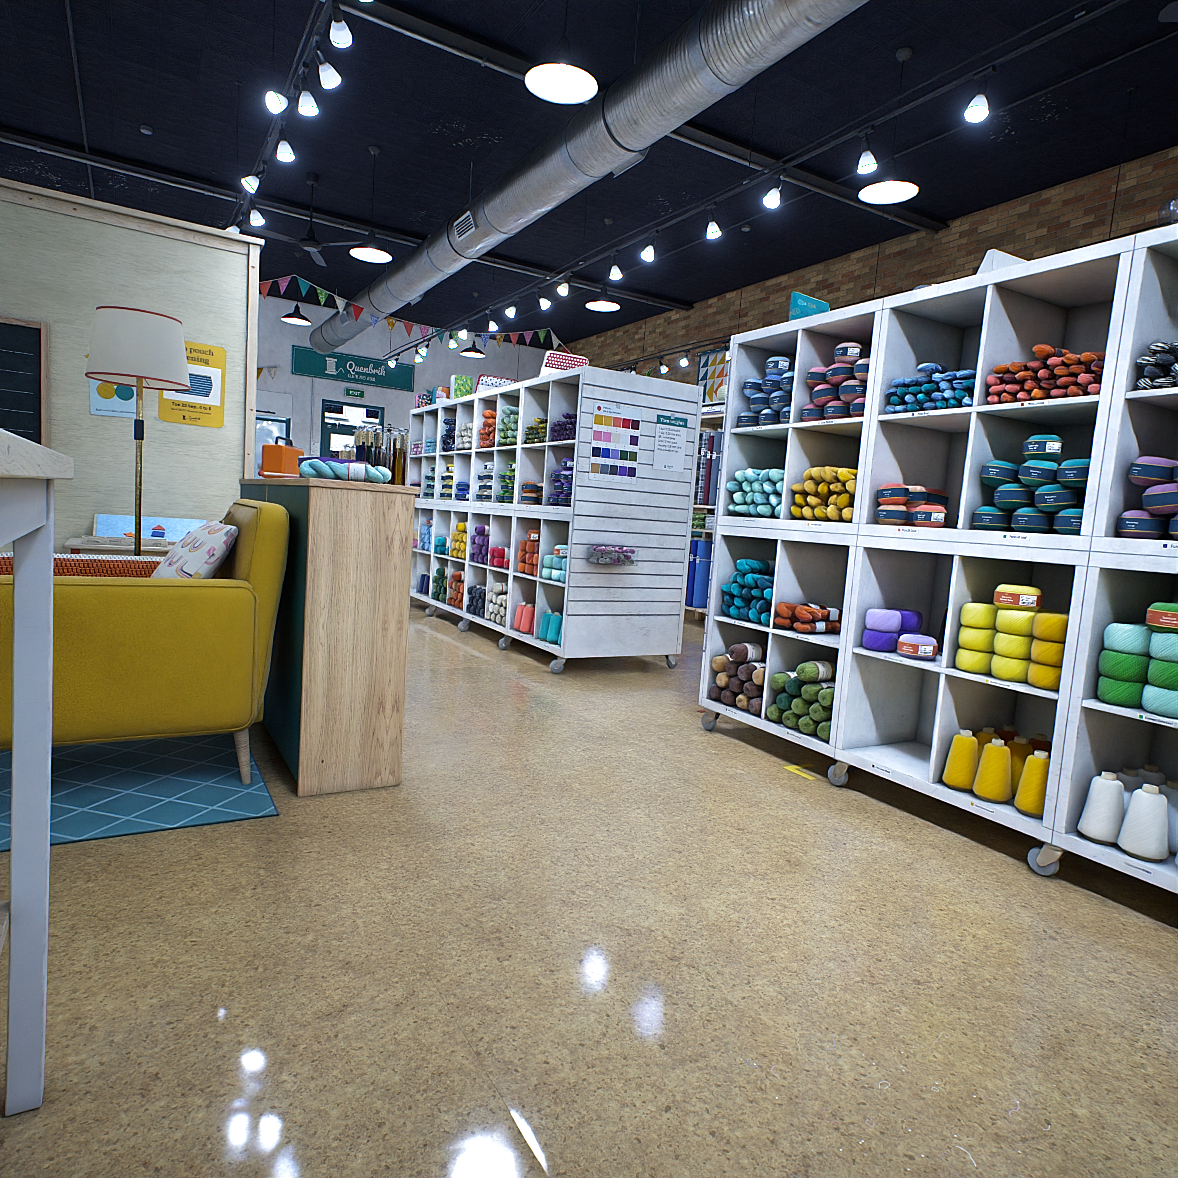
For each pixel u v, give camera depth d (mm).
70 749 2520
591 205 8465
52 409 4507
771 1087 1233
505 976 1468
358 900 1706
